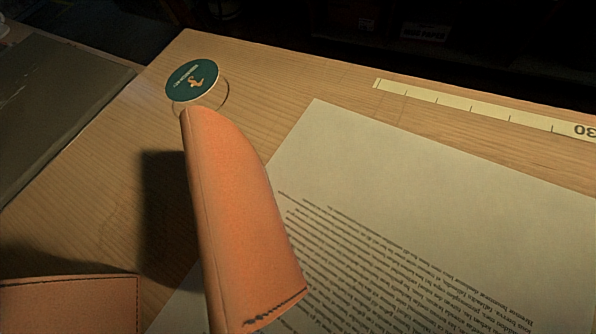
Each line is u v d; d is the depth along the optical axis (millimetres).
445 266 127
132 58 1925
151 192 193
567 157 140
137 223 182
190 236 168
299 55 232
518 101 163
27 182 270
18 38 768
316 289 135
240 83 232
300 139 185
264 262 84
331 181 164
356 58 1393
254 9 1882
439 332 115
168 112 234
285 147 185
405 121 174
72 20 2548
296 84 215
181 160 202
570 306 110
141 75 274
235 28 1811
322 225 151
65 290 114
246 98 220
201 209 80
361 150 170
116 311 133
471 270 124
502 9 1188
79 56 366
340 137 178
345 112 188
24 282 102
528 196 134
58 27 2541
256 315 66
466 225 134
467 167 149
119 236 180
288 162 178
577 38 898
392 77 195
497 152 150
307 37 1579
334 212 153
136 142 224
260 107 211
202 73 250
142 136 226
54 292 110
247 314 64
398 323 120
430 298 122
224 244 73
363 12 1228
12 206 219
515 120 156
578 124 147
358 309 127
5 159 284
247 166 113
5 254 195
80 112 296
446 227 136
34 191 222
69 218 198
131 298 146
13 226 208
